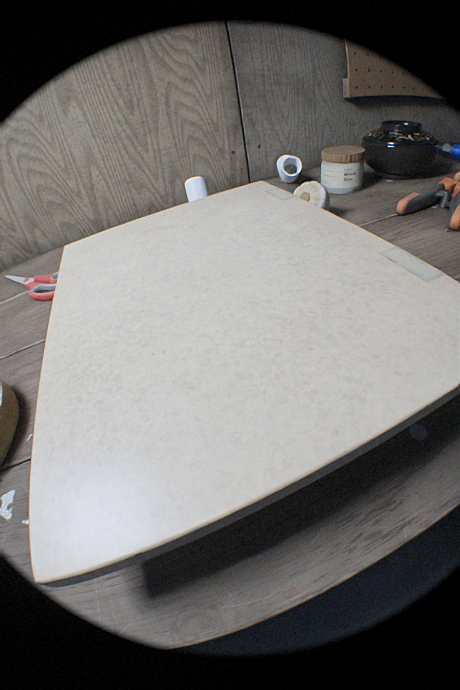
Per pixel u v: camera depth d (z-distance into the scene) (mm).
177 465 127
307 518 155
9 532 167
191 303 214
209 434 136
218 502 113
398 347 153
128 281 254
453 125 672
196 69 432
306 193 383
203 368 166
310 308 188
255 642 645
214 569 144
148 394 159
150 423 145
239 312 197
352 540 143
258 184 391
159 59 401
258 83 480
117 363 181
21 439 225
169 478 124
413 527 140
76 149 447
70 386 173
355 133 610
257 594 132
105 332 206
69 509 118
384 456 172
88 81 384
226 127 515
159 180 536
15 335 339
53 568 100
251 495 113
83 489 125
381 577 714
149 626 125
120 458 134
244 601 130
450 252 314
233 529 157
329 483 167
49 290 405
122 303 230
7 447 213
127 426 146
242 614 126
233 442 131
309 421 132
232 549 150
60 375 182
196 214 345
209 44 408
